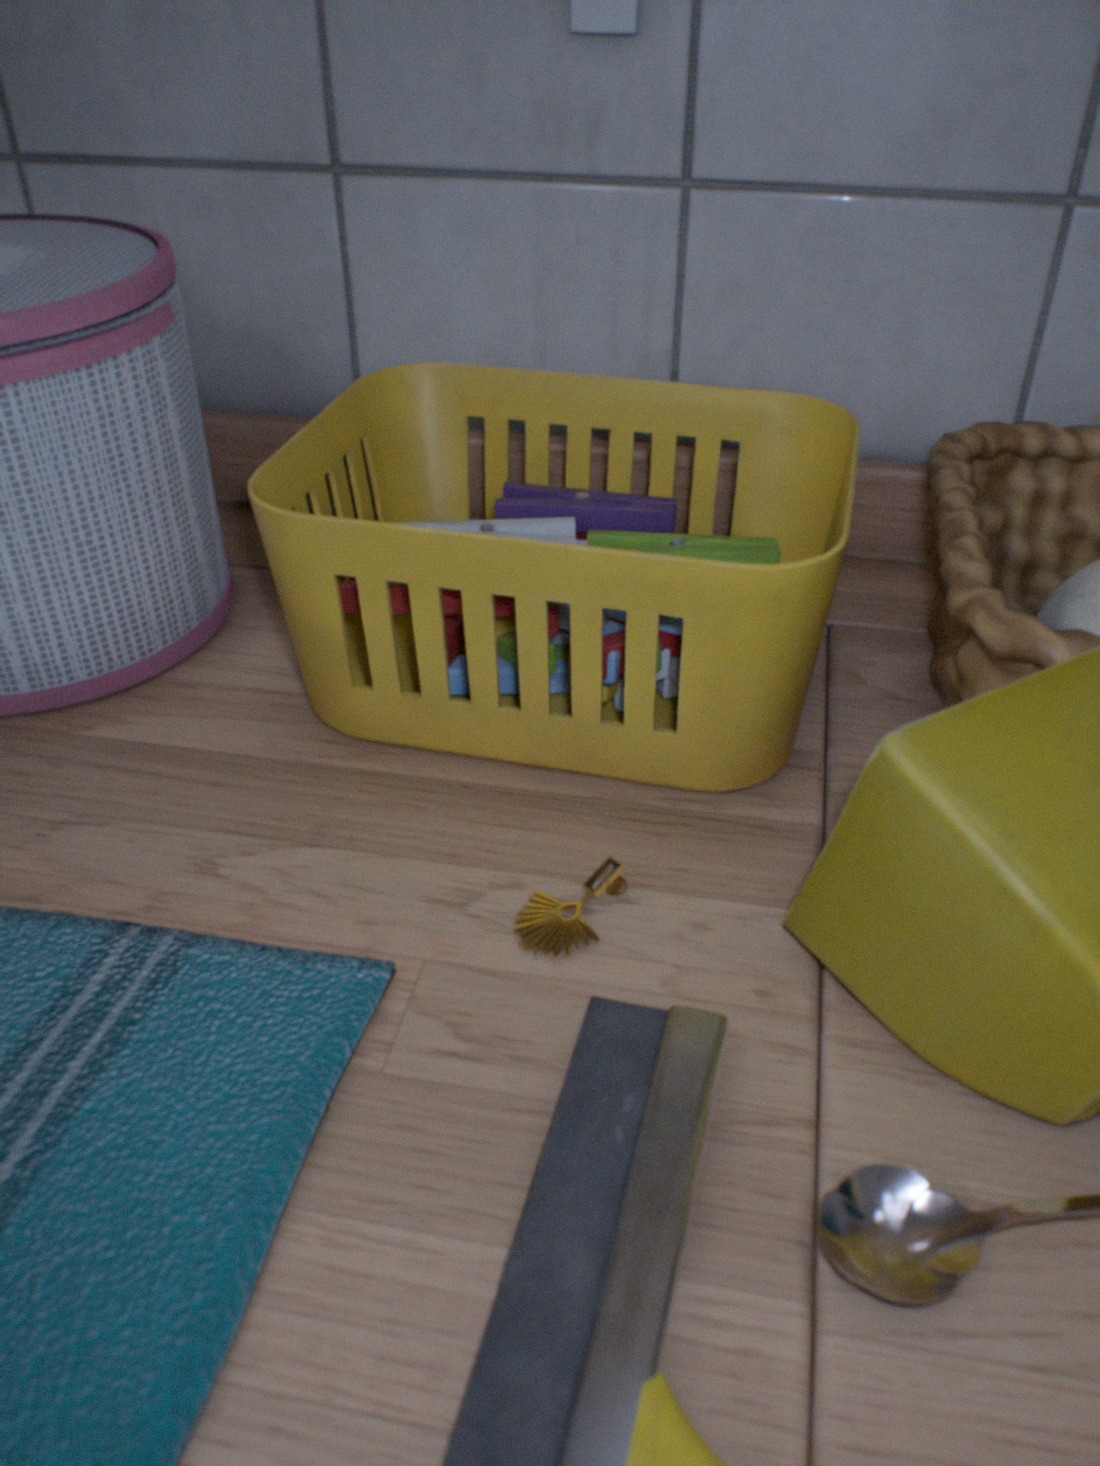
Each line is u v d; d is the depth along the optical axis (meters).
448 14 0.468
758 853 0.387
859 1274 0.264
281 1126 0.296
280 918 0.363
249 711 0.452
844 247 0.490
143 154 0.523
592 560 0.358
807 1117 0.305
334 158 0.510
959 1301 0.265
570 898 0.370
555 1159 0.285
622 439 0.488
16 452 0.397
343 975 0.337
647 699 0.388
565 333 0.534
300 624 0.409
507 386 0.488
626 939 0.356
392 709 0.420
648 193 0.493
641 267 0.511
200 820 0.400
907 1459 0.239
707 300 0.513
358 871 0.380
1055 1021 0.275
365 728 0.429
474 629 0.387
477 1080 0.314
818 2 0.442
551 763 0.418
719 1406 0.247
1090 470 0.465
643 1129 0.287
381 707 0.420
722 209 0.491
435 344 0.549
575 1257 0.265
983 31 0.437
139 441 0.428
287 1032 0.320
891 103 0.457
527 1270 0.263
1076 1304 0.265
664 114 0.474
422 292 0.535
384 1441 0.241
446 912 0.365
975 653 0.367
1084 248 0.473
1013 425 0.468
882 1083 0.313
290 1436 0.242
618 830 0.396
